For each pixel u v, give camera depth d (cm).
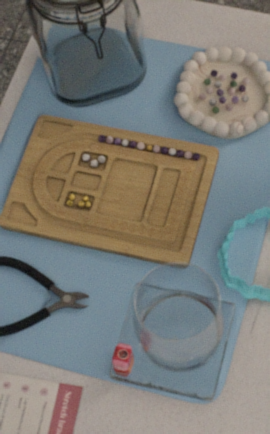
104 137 96.2
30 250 92.2
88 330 87.5
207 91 98.0
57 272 90.7
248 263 89.4
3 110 100.9
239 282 87.2
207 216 92.3
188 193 92.6
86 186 94.3
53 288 89.1
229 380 84.0
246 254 89.9
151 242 90.6
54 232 91.8
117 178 94.5
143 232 90.9
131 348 81.4
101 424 83.0
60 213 92.7
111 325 87.6
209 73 99.8
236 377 84.1
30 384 85.4
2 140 98.8
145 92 100.2
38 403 84.4
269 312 86.9
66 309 88.8
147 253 89.8
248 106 97.3
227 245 89.4
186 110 96.4
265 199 92.6
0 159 97.7
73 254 91.5
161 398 83.8
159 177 93.7
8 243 92.8
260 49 101.9
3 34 224.0
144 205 92.7
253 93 98.1
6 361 86.8
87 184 94.4
